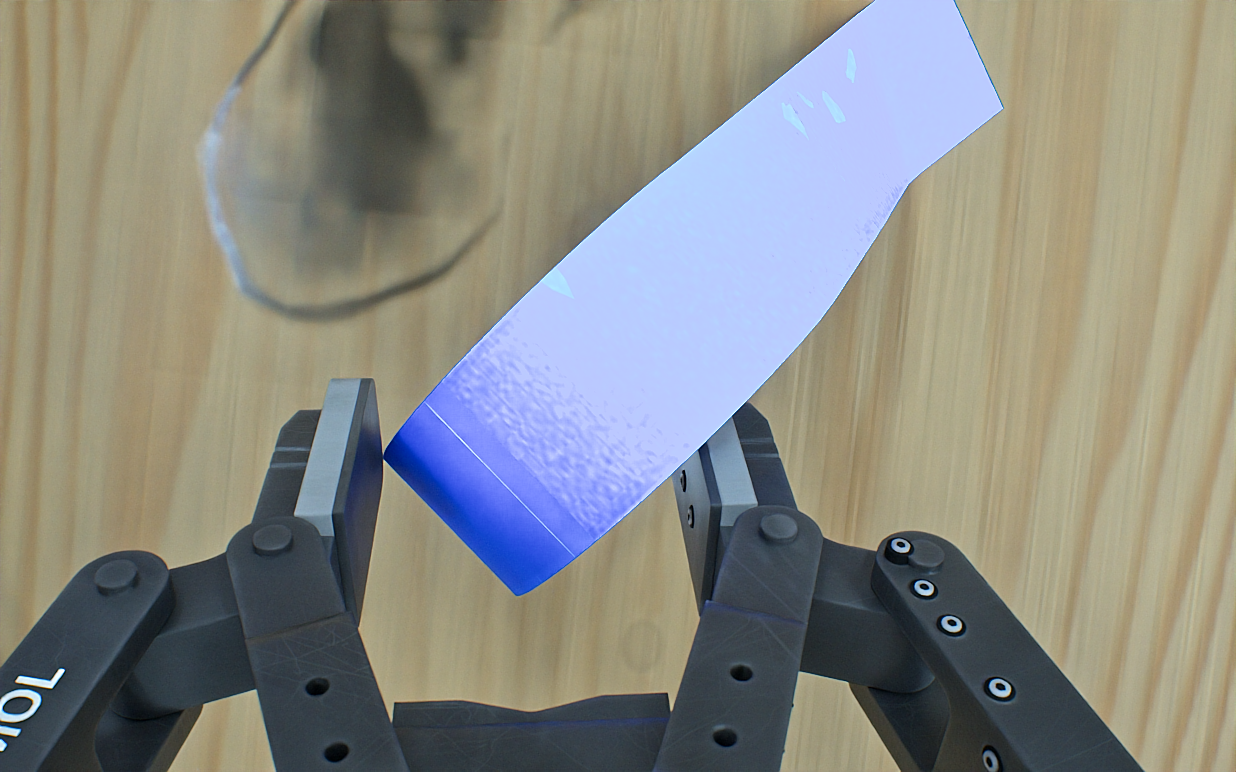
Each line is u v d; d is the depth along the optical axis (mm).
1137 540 233
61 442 235
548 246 233
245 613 127
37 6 233
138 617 125
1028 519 234
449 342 234
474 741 113
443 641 235
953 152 232
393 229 233
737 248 163
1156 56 232
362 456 162
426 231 234
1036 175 232
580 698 235
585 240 154
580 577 235
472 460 162
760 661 116
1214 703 234
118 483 235
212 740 236
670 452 153
